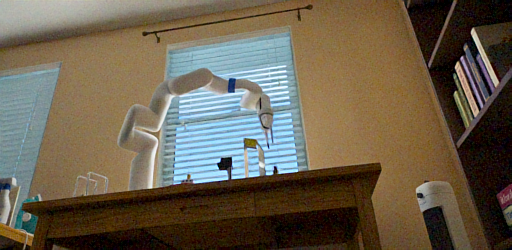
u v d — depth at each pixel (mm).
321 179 1346
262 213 1341
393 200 1972
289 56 2569
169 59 2756
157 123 1637
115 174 2315
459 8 1119
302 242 1848
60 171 2389
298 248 1932
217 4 2789
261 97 1814
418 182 1997
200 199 1402
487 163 1175
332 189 1343
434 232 1561
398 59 2391
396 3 2618
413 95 2251
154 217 1397
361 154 2123
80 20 2847
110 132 2474
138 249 1962
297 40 2599
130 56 2778
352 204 1306
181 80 1597
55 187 2338
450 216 1549
